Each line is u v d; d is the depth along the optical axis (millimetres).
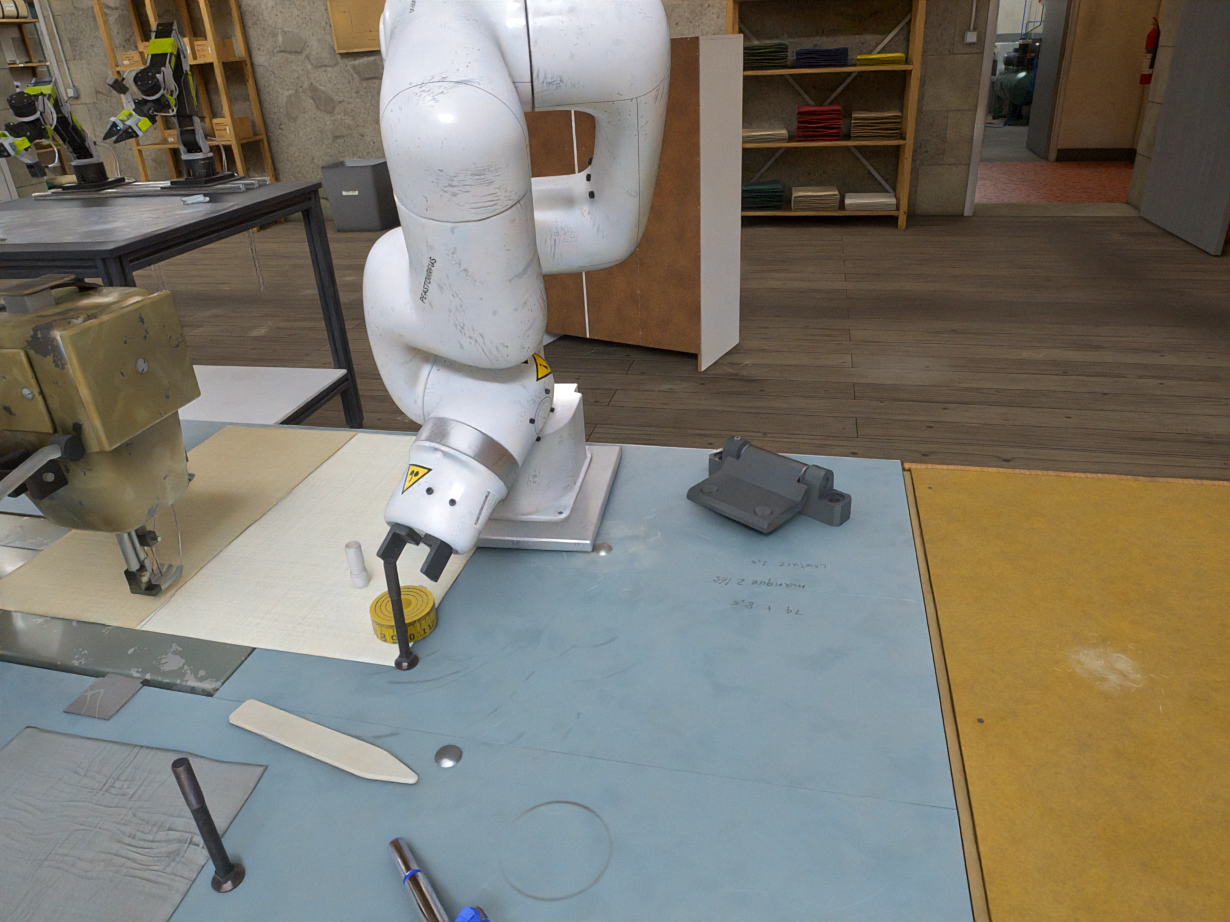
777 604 622
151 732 534
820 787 468
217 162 6772
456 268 465
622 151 545
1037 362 3174
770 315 3876
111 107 6843
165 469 617
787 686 543
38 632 637
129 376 553
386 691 559
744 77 5610
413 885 408
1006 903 397
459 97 401
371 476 846
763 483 741
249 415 2514
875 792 463
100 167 2656
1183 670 532
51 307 550
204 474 871
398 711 542
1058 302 3832
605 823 455
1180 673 530
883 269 4506
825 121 5234
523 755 502
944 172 5576
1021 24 11544
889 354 3335
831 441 2660
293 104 6457
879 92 5453
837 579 646
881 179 5675
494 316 496
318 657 595
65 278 561
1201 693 513
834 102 5547
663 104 518
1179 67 4865
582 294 3411
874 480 783
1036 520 704
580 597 643
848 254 4845
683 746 502
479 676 568
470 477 561
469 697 550
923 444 2606
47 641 627
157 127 6827
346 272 5135
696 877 422
